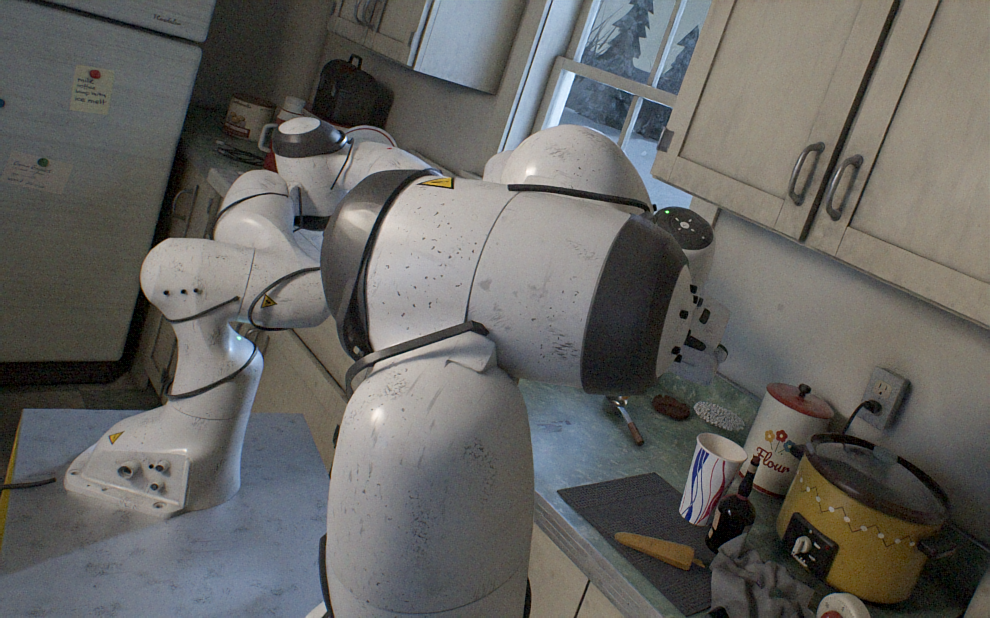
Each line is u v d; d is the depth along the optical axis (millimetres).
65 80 2228
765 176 1370
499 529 386
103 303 2503
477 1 2316
